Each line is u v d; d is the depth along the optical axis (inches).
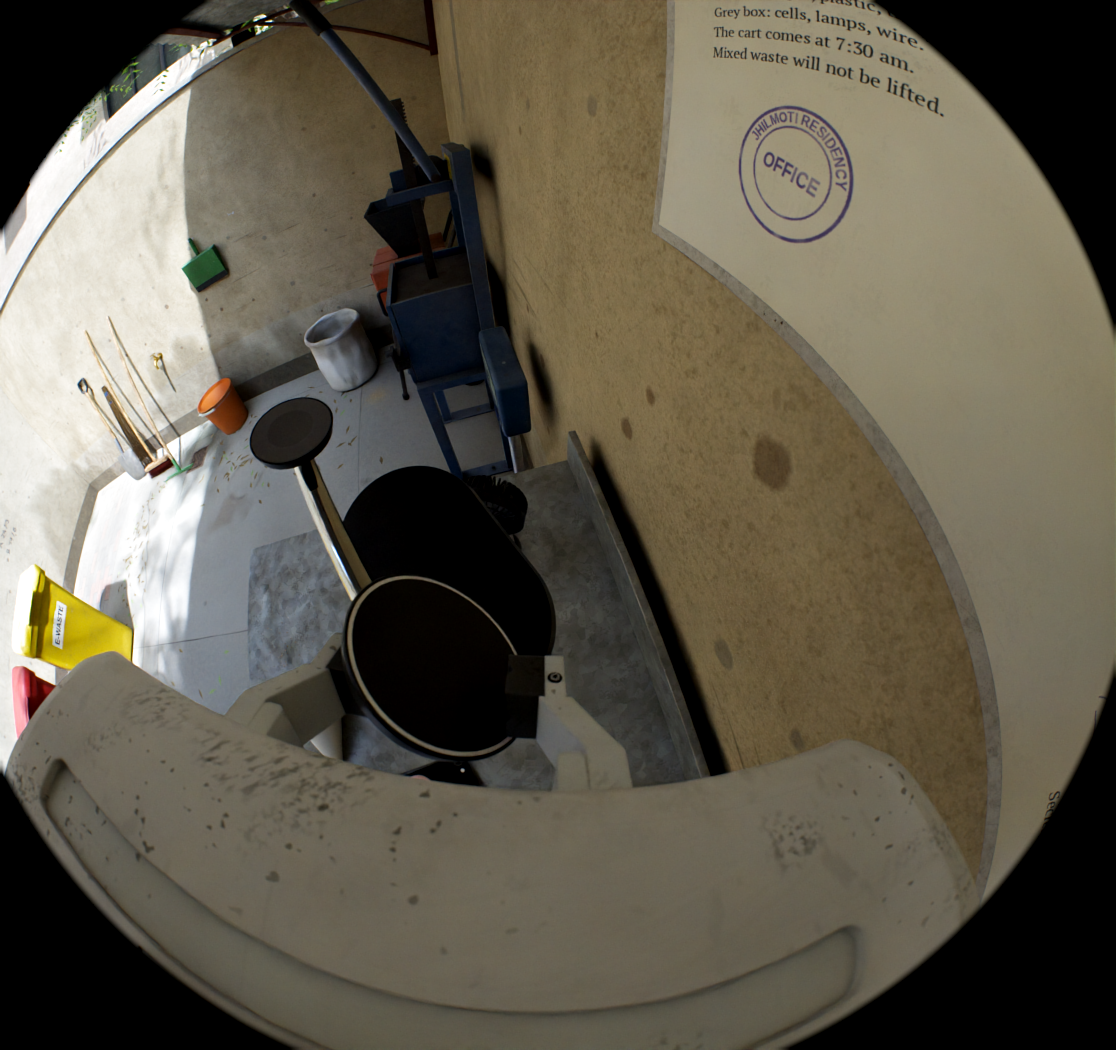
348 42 19.95
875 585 4.87
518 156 16.75
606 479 21.13
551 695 3.06
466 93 22.33
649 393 12.77
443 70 29.17
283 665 17.01
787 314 5.36
